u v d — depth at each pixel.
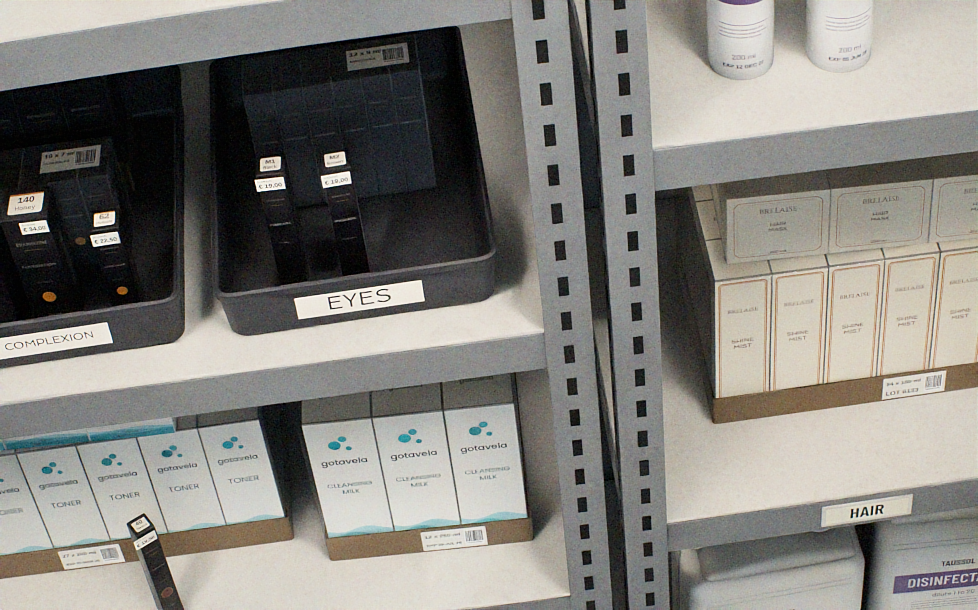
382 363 1.564
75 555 1.859
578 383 1.599
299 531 1.886
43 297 1.577
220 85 1.752
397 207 1.664
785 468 1.774
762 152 1.443
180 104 1.711
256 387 1.570
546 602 1.811
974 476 1.747
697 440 1.807
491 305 1.581
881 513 1.764
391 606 1.816
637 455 1.670
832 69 1.470
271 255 1.638
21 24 1.315
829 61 1.465
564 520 1.723
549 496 1.889
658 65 1.495
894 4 1.524
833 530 1.992
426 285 1.557
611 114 1.401
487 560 1.843
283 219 1.548
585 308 1.538
